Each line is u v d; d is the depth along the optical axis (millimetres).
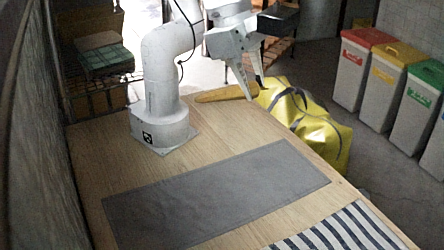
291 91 1948
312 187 671
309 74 2931
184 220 590
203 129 833
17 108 230
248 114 898
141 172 693
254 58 581
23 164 202
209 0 491
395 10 2176
